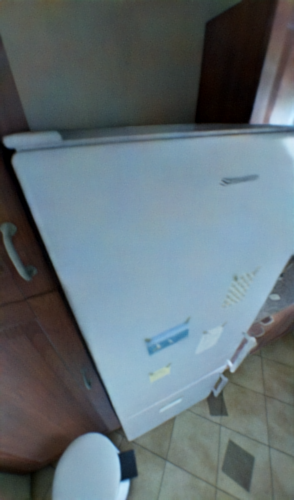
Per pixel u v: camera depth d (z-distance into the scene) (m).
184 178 0.285
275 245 0.517
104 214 0.266
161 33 0.671
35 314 0.435
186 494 1.088
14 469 0.967
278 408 1.410
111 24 0.609
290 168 0.367
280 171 0.360
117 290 0.364
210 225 0.366
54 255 0.272
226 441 1.275
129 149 0.233
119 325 0.432
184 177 0.284
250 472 1.148
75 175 0.224
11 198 0.288
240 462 1.187
